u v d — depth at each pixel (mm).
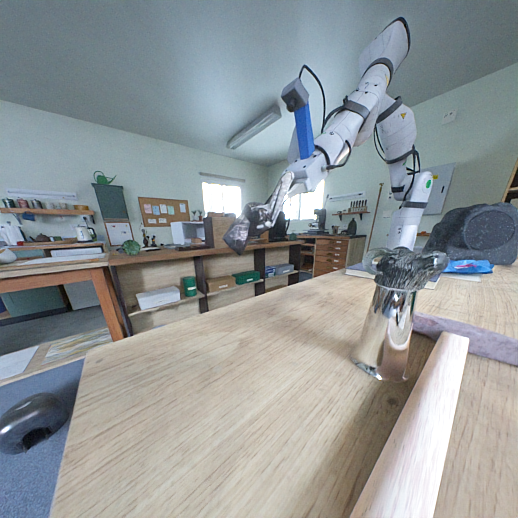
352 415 153
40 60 1574
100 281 1142
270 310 351
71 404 1093
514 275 540
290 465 122
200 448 133
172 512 103
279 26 1354
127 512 104
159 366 214
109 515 103
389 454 108
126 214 2812
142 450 133
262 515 101
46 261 1115
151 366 214
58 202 2469
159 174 3114
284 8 1244
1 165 2123
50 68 1653
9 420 809
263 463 124
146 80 1811
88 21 1291
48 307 2191
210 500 107
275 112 2247
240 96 2063
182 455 129
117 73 1723
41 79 1768
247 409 161
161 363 219
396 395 170
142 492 111
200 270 1474
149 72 1720
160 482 116
